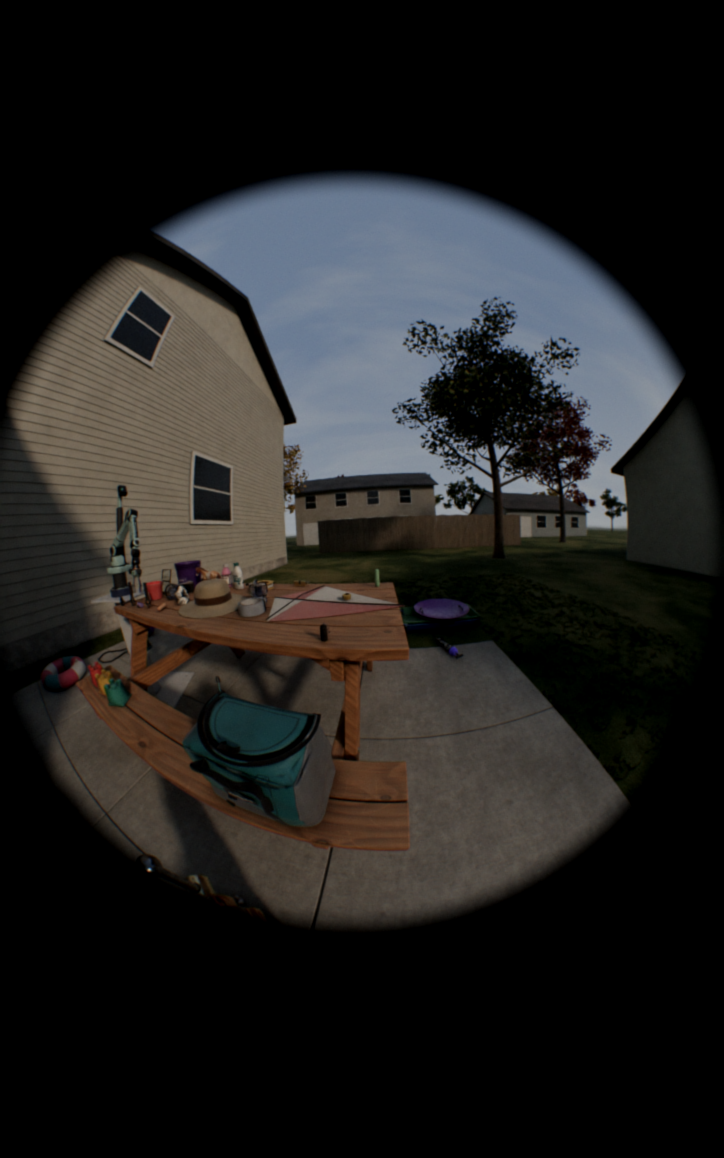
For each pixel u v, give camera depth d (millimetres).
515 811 268
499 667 1230
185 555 3185
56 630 786
